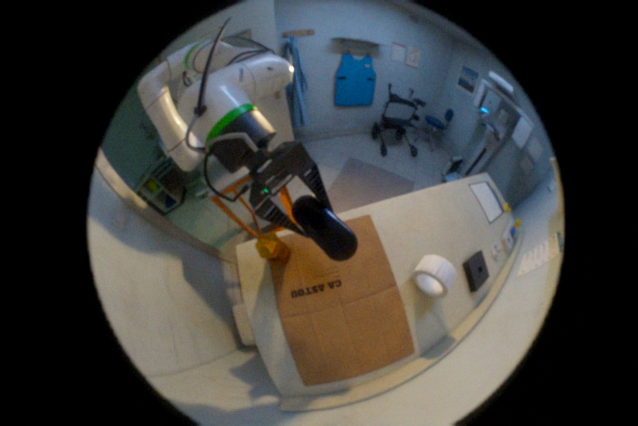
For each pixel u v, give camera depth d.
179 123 0.244
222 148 0.151
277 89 0.204
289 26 0.423
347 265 0.354
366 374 0.226
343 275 0.343
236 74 0.113
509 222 0.380
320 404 0.153
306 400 0.174
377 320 0.291
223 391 0.160
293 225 0.260
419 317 0.285
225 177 0.561
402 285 0.328
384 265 0.350
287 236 0.390
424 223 0.402
